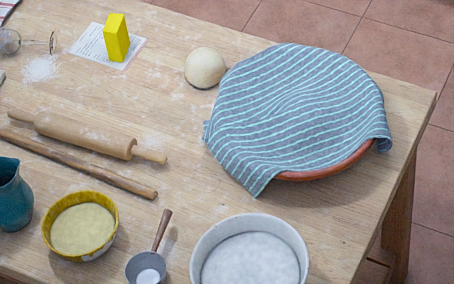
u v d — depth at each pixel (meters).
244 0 4.056
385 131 2.385
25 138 2.483
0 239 2.307
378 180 2.388
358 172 2.407
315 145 2.407
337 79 2.521
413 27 3.916
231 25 3.957
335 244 2.268
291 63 2.561
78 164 2.423
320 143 2.410
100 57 2.702
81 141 2.452
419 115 2.525
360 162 2.427
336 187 2.378
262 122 2.416
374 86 2.474
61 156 2.441
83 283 2.219
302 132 2.403
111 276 2.229
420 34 3.888
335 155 2.400
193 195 2.376
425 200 3.345
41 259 2.266
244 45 2.717
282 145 2.397
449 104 3.634
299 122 2.411
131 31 2.769
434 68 3.761
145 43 2.733
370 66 3.778
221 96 2.465
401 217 2.847
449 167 3.437
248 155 2.338
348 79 2.512
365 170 2.410
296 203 2.350
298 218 2.320
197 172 2.423
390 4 4.011
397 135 2.482
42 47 2.737
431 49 3.830
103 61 2.691
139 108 2.572
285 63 2.561
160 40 2.741
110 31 2.612
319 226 2.303
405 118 2.519
